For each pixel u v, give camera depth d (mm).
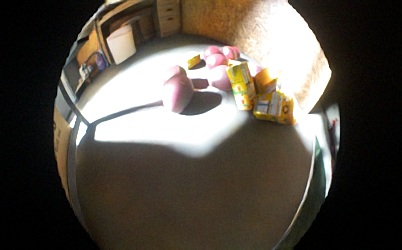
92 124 209
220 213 118
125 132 193
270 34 232
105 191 112
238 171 153
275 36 212
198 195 136
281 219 76
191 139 186
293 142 172
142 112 223
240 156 167
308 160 128
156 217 111
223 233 96
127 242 56
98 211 69
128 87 293
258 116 191
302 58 125
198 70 318
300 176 115
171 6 532
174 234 96
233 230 97
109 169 142
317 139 154
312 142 157
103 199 98
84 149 151
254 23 267
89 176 113
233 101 238
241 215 111
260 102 180
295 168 133
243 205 121
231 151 173
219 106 228
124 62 521
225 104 232
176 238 92
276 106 133
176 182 146
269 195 120
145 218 106
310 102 179
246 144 179
